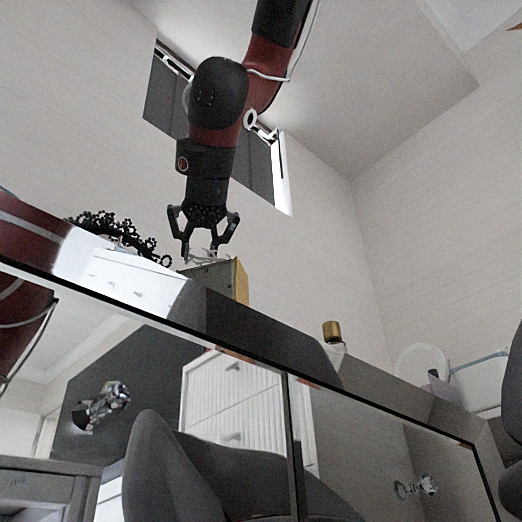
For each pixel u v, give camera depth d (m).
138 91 1.334
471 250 1.554
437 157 1.828
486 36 1.895
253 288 1.265
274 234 1.479
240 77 0.725
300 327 1.331
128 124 1.230
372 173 2.072
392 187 1.944
